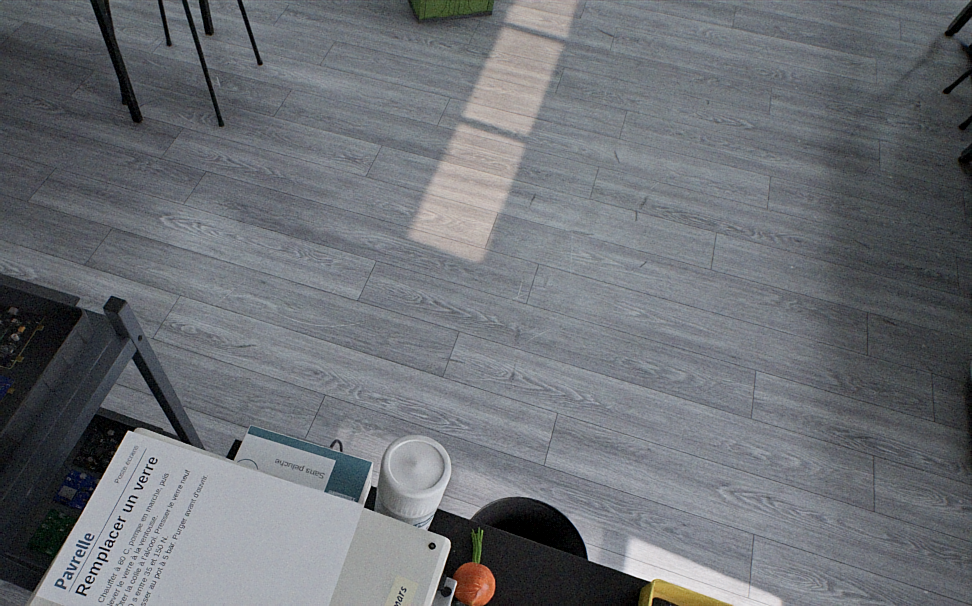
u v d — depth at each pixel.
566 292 1.793
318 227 1.892
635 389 1.647
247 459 0.634
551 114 2.150
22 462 0.573
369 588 0.399
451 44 2.323
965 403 1.645
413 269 1.822
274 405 1.606
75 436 0.602
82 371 0.618
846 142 2.110
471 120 2.129
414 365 1.670
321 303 1.760
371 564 0.406
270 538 0.412
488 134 2.097
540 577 0.655
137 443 0.441
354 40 2.324
